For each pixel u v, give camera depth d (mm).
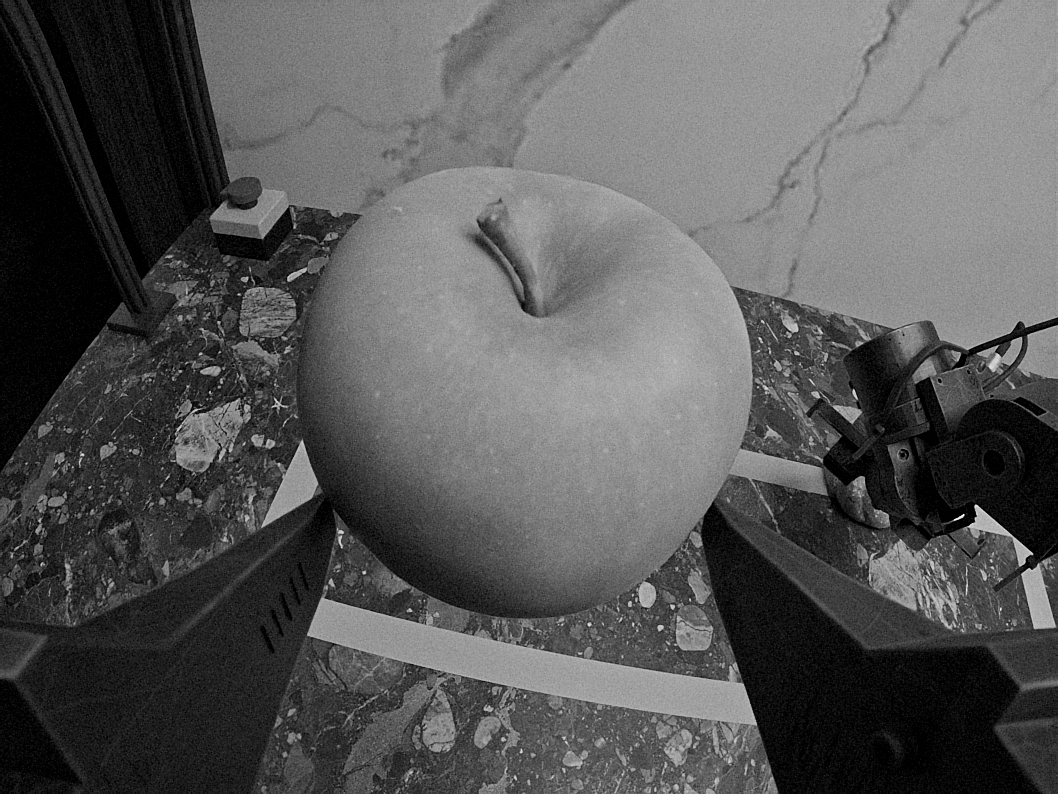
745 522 109
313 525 112
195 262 649
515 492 82
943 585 468
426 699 394
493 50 531
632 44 500
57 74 376
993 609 454
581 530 85
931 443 302
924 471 302
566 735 385
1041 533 220
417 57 549
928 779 54
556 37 509
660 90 530
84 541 433
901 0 400
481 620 432
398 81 573
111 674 58
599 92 545
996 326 628
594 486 82
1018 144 458
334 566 448
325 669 399
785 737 87
